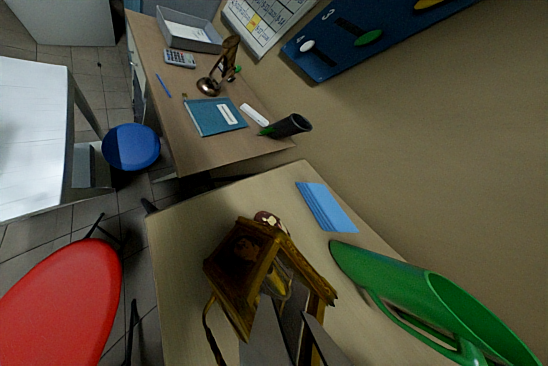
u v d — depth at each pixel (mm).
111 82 1315
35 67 303
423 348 301
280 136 460
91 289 376
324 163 459
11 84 270
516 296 333
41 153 226
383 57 360
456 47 313
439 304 250
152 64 487
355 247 319
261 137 473
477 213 326
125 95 1290
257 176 379
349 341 266
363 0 371
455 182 330
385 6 351
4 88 262
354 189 422
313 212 370
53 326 345
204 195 303
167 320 202
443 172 334
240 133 449
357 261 302
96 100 1160
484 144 308
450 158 327
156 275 216
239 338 193
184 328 205
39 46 1254
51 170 219
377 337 284
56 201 203
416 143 345
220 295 190
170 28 629
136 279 714
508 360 248
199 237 258
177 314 207
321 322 184
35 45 1245
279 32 507
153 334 667
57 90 292
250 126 486
